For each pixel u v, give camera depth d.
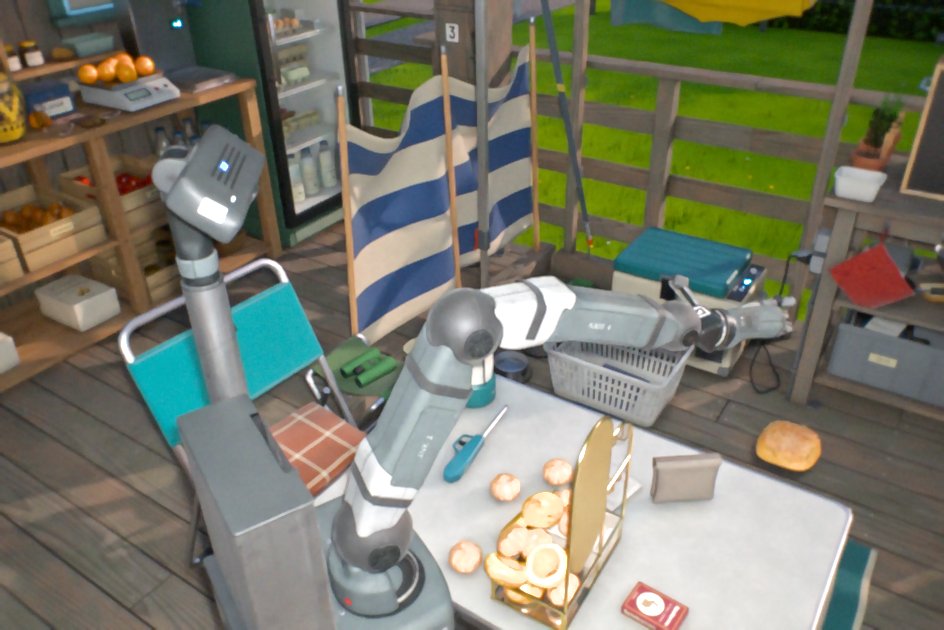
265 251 3.844
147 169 3.515
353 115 4.053
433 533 1.438
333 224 4.262
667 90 3.119
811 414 2.789
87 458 2.674
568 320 1.010
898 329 2.716
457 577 1.351
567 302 0.998
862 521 2.354
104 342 3.296
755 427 2.735
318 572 0.905
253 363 1.936
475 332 0.942
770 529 1.429
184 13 3.500
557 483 1.522
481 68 2.191
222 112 3.786
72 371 3.117
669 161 3.304
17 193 3.233
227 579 1.048
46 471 2.620
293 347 2.021
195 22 3.599
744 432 2.714
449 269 3.007
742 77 2.959
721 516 1.458
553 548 1.281
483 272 2.547
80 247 3.053
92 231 3.077
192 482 1.802
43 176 3.325
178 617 2.112
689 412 2.818
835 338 2.936
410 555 1.191
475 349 0.956
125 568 2.260
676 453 1.609
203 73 3.480
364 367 2.357
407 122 2.521
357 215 2.632
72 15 3.301
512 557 1.386
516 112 3.252
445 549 1.405
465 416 1.727
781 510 1.468
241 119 3.729
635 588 1.300
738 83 2.930
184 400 1.803
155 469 2.617
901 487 2.475
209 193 0.822
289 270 3.815
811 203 2.906
